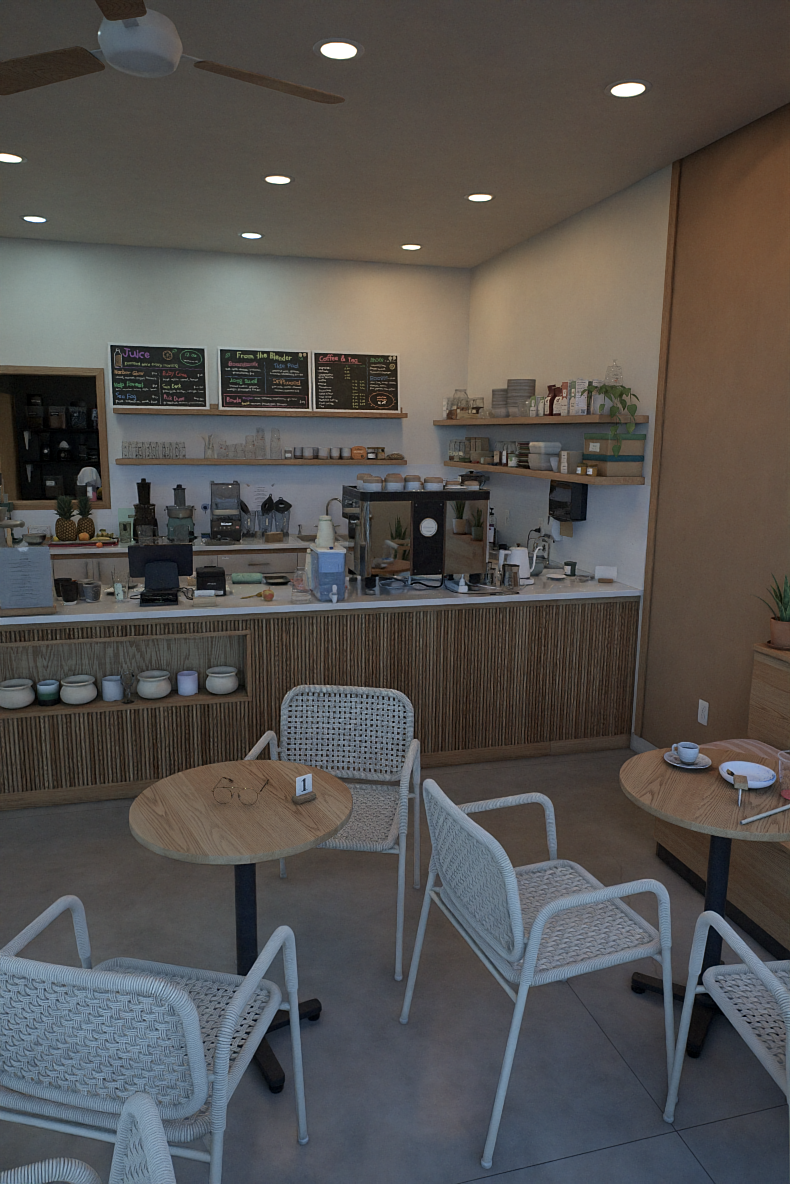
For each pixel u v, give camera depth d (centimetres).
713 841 245.3
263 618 402.9
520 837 367.0
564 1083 228.1
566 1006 258.9
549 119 358.4
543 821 382.4
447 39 286.7
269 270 642.8
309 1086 226.1
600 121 360.0
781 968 207.5
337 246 608.4
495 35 283.4
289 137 384.0
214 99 340.9
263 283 643.4
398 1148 206.8
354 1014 254.2
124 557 593.1
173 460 630.1
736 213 370.2
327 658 415.8
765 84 320.3
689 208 402.4
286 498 676.9
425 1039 244.1
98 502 638.2
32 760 386.3
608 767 445.4
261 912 307.5
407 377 686.8
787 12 265.8
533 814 389.3
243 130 375.7
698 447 402.9
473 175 437.4
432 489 426.0
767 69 307.2
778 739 335.7
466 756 446.5
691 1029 242.7
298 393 661.3
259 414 640.9
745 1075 231.7
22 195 484.6
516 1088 226.2
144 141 391.5
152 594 407.6
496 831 372.3
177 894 318.8
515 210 504.9
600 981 270.9
